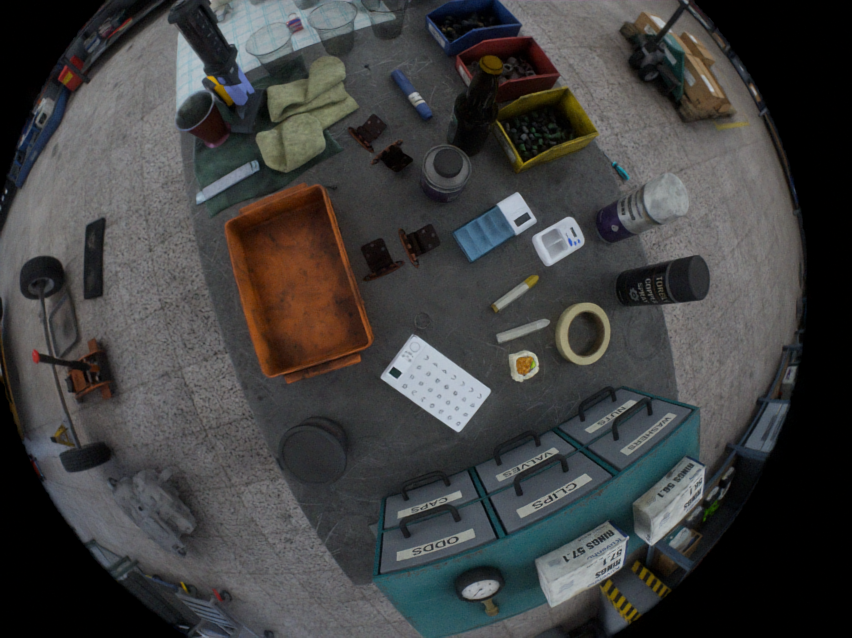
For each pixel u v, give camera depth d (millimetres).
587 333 558
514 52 577
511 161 572
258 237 569
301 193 519
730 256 1412
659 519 246
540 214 574
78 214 1457
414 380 541
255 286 561
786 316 1363
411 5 616
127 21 1320
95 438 1342
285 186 580
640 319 558
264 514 1326
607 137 1462
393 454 544
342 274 563
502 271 567
